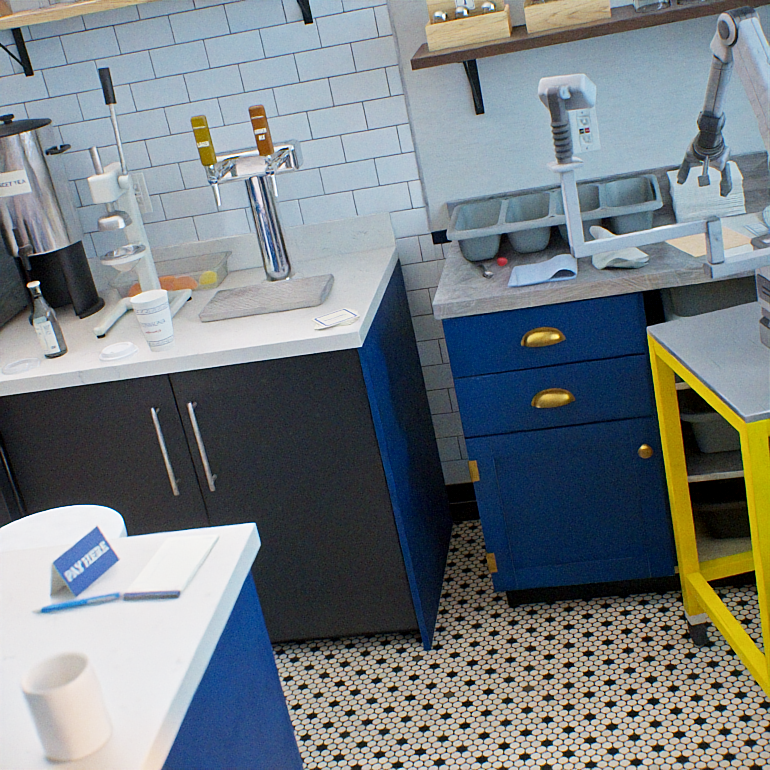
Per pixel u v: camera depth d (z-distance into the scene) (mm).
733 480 3558
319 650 3392
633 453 3101
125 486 3236
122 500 3253
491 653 3224
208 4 3397
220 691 1826
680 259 2965
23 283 3496
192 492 3215
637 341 2988
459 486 3854
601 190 3309
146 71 3491
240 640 1936
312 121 3480
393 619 3280
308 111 3473
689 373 2586
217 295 3371
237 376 3071
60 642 1789
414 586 3222
